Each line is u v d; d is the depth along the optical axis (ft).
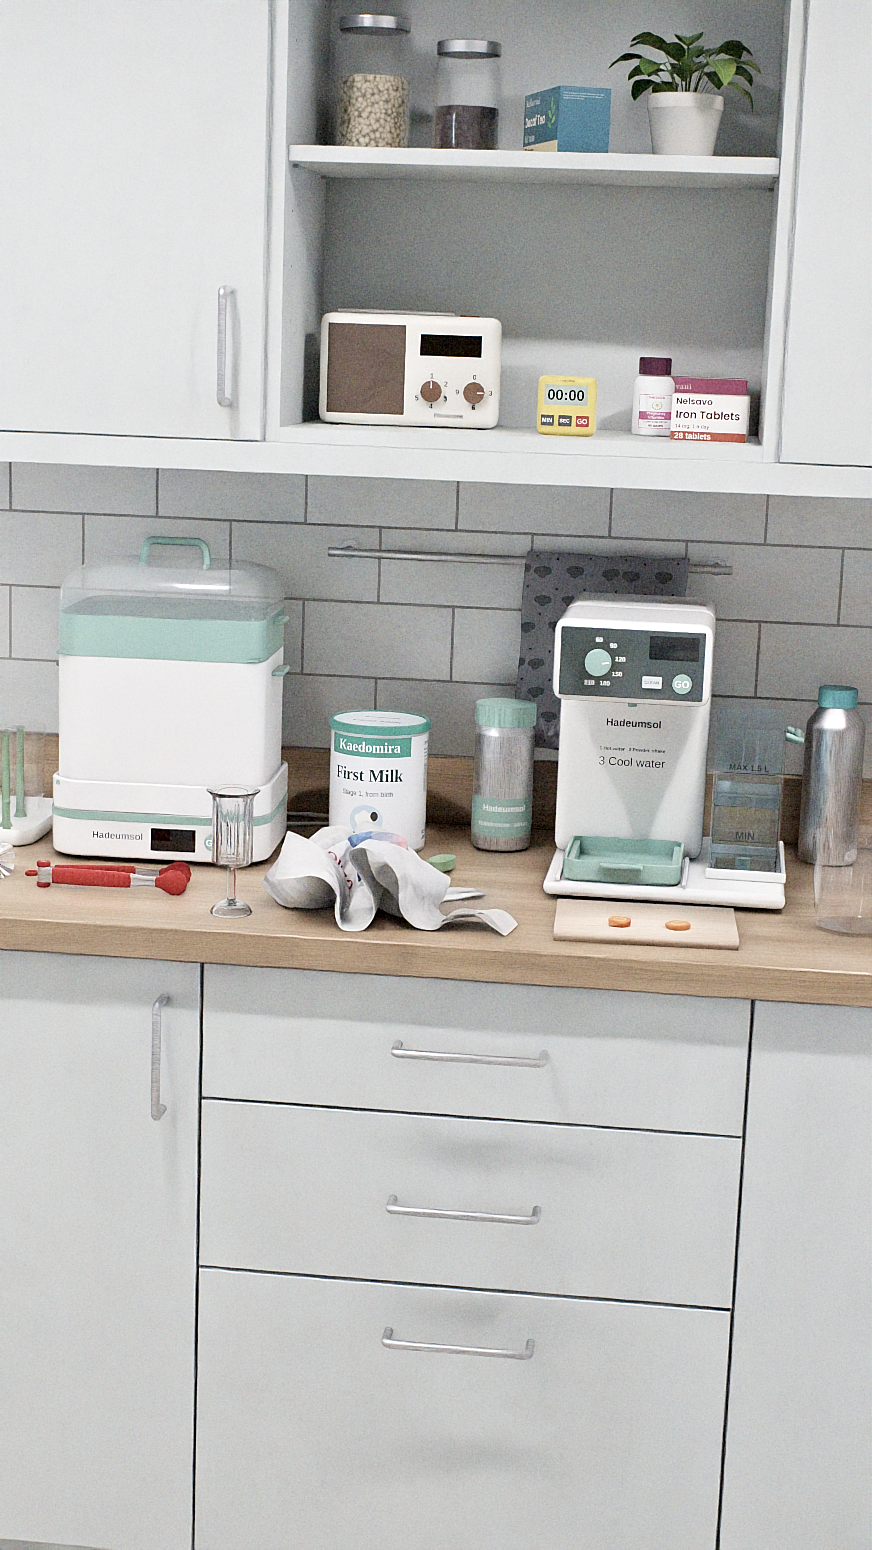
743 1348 8.211
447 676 9.868
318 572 9.848
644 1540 8.399
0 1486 8.669
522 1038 8.087
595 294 9.446
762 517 9.581
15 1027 8.307
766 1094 8.021
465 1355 8.343
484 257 9.471
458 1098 8.158
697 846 9.048
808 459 8.494
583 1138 8.131
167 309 8.670
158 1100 8.167
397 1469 8.462
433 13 9.309
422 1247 8.283
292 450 8.716
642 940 8.076
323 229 9.494
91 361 8.742
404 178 9.387
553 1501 8.412
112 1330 8.491
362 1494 8.498
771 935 8.278
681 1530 8.374
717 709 9.757
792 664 9.683
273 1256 8.358
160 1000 8.135
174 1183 8.350
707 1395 8.262
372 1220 8.286
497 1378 8.346
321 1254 8.334
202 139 8.533
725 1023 7.990
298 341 9.063
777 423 8.541
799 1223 8.097
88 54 8.523
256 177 8.537
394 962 8.021
